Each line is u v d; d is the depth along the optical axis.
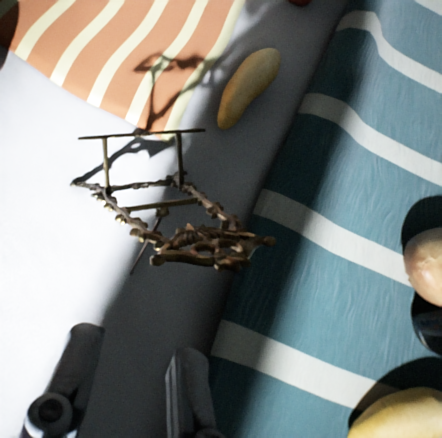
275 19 0.588
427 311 0.508
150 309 0.423
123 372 0.398
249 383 0.417
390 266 0.512
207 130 0.503
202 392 0.133
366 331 0.477
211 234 0.215
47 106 0.457
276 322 0.446
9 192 0.419
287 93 0.554
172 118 0.492
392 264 0.514
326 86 0.539
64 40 0.483
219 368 0.398
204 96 0.517
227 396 0.399
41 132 0.446
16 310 0.389
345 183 0.522
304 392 0.436
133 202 0.451
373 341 0.476
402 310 0.499
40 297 0.398
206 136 0.501
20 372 0.375
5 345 0.378
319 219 0.491
